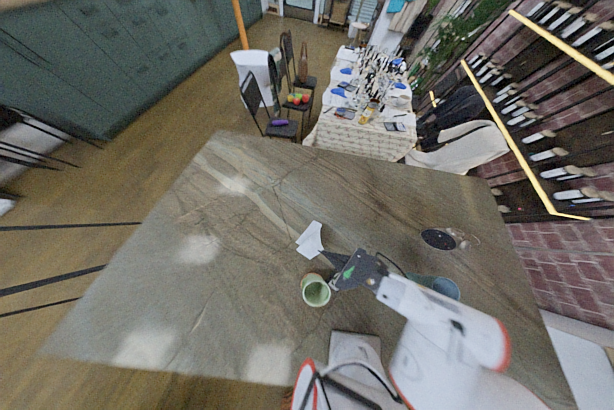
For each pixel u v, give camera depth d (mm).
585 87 850
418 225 582
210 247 465
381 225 564
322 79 2494
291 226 524
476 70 1404
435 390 158
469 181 721
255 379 350
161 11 1574
